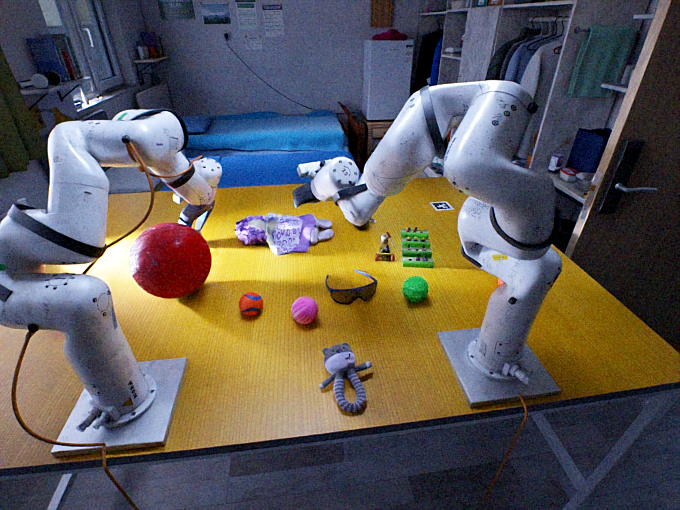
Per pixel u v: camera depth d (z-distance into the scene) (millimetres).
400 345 881
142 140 623
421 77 4179
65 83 2007
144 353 857
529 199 453
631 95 1097
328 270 1149
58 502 1115
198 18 3719
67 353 588
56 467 642
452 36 3443
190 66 3949
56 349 864
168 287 927
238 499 1326
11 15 1837
